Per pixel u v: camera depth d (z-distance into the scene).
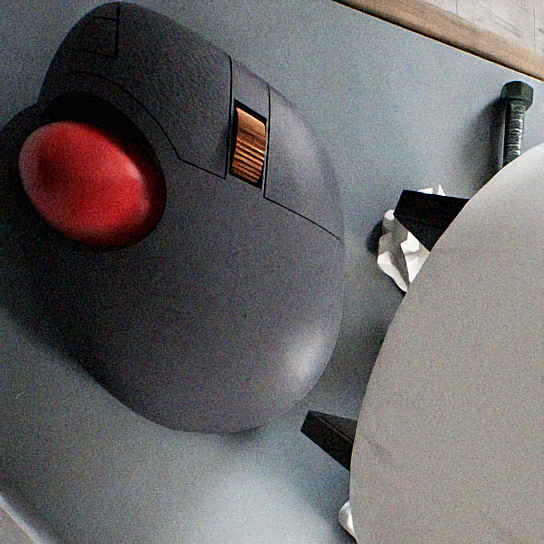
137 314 0.104
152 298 0.103
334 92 0.157
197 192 0.101
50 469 0.127
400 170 0.186
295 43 0.144
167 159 0.096
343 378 0.193
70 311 0.103
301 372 0.140
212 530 0.168
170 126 0.095
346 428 0.066
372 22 0.160
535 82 0.231
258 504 0.179
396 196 0.188
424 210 0.057
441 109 0.193
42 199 0.090
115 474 0.140
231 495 0.170
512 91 0.205
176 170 0.097
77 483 0.133
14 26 0.101
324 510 0.205
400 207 0.060
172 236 0.100
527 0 1.061
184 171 0.098
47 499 0.129
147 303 0.103
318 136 0.126
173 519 0.156
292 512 0.193
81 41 0.090
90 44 0.090
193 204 0.101
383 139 0.176
